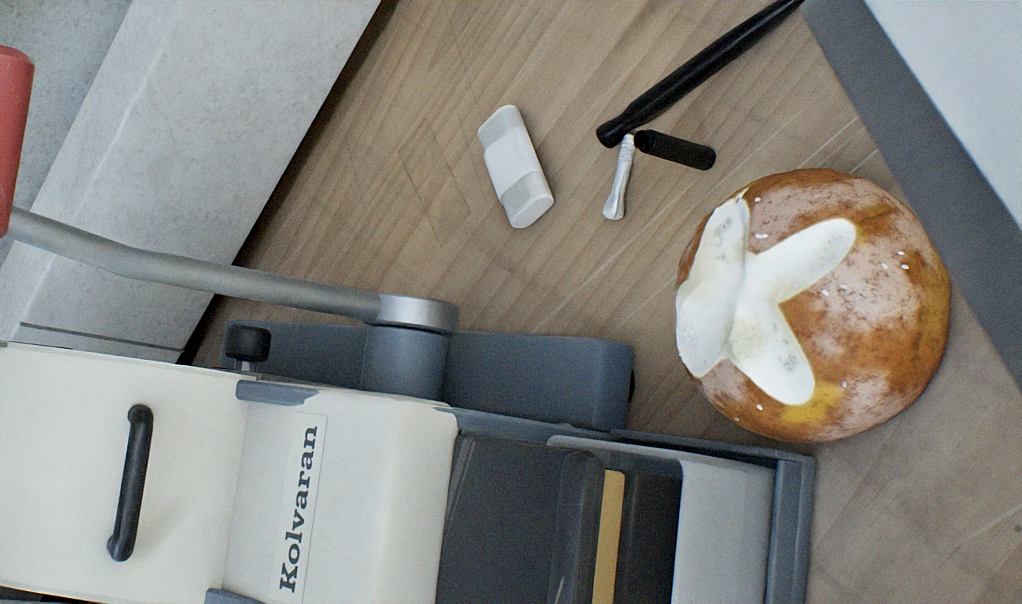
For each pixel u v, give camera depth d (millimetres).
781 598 551
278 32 797
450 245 759
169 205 838
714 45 631
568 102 710
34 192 889
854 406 518
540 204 700
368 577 554
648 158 663
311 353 785
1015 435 513
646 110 656
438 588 564
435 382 639
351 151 842
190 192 838
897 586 536
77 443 623
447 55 789
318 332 783
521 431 592
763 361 532
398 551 557
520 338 663
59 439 625
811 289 516
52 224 582
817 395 519
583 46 709
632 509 546
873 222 519
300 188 876
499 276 725
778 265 529
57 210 837
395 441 559
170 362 908
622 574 544
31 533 621
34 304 846
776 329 528
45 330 859
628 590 542
